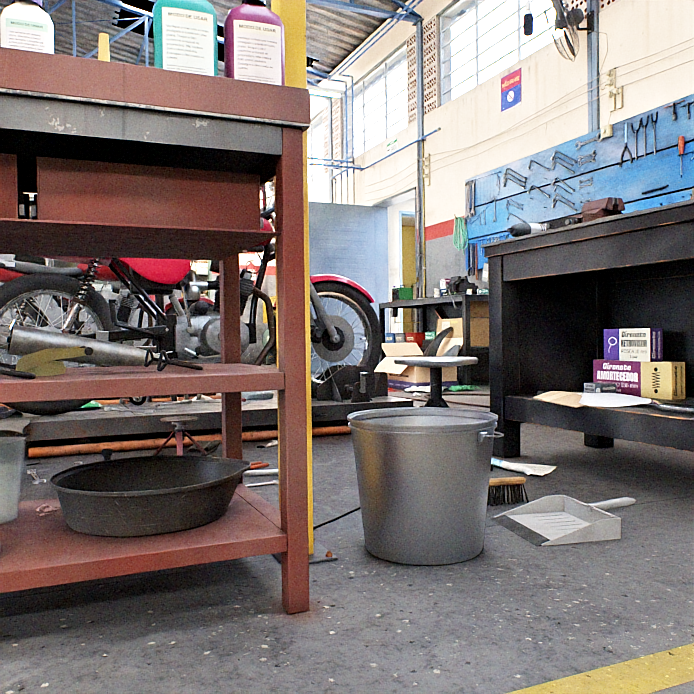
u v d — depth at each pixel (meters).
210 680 0.966
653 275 2.606
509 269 2.591
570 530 1.655
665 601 1.225
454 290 5.942
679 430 1.905
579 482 2.194
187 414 2.986
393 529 1.440
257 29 1.186
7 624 1.165
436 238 7.394
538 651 1.040
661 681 0.945
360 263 8.679
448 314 7.199
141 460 1.483
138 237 1.209
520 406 2.544
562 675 0.967
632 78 4.902
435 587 1.307
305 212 1.483
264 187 3.234
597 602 1.224
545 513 1.814
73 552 1.103
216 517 1.276
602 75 5.164
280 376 1.181
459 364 2.381
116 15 9.370
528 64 5.947
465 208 6.775
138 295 3.223
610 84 5.040
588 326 2.802
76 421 2.807
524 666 0.994
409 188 7.922
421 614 1.183
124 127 1.075
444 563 1.429
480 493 1.462
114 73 1.060
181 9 1.135
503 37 6.356
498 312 2.642
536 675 0.968
